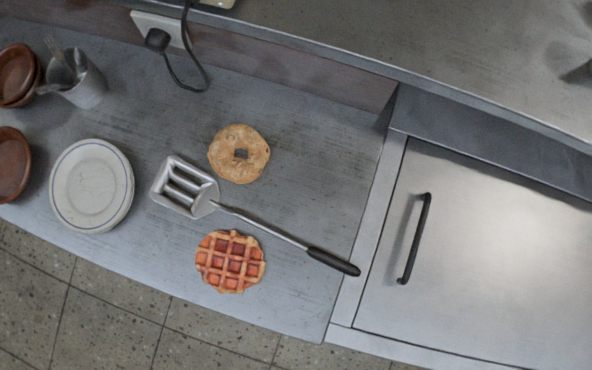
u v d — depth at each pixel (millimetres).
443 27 568
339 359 1508
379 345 678
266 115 730
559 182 728
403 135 741
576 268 701
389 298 694
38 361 1482
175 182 709
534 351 674
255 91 738
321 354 1511
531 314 687
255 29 572
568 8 581
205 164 715
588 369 664
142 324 1524
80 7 645
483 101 553
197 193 698
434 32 566
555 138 569
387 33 565
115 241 691
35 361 1482
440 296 694
